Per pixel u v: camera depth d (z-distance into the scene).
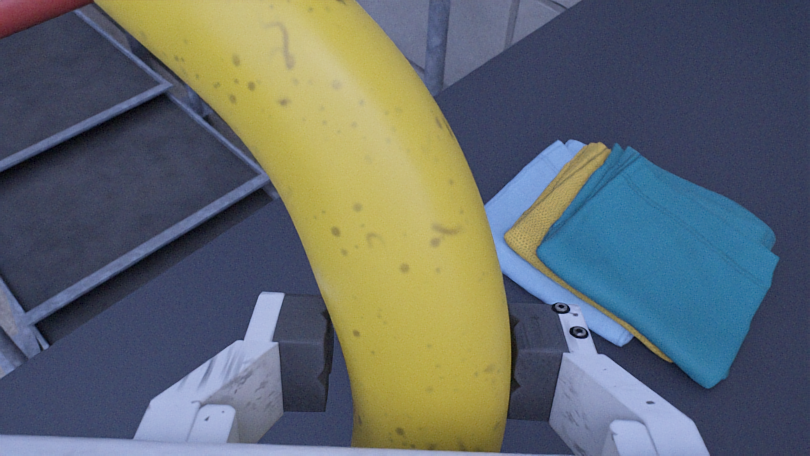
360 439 0.127
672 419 0.105
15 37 1.610
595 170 0.424
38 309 1.089
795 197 0.451
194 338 0.370
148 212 1.248
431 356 0.110
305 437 0.336
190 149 1.366
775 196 0.451
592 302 0.375
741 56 0.551
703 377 0.351
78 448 0.088
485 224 0.113
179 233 1.191
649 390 0.112
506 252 0.399
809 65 0.546
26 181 1.308
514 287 0.398
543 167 0.447
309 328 0.124
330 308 0.117
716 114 0.504
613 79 0.527
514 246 0.392
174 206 1.258
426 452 0.090
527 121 0.493
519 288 0.397
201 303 0.385
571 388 0.120
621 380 0.114
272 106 0.103
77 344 0.366
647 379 0.361
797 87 0.527
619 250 0.385
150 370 0.357
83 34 1.613
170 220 1.234
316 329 0.124
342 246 0.108
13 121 1.391
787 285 0.404
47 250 1.189
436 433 0.115
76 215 1.245
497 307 0.113
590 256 0.378
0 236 1.213
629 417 0.108
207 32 0.102
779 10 0.597
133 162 1.341
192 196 1.275
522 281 0.391
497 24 0.814
